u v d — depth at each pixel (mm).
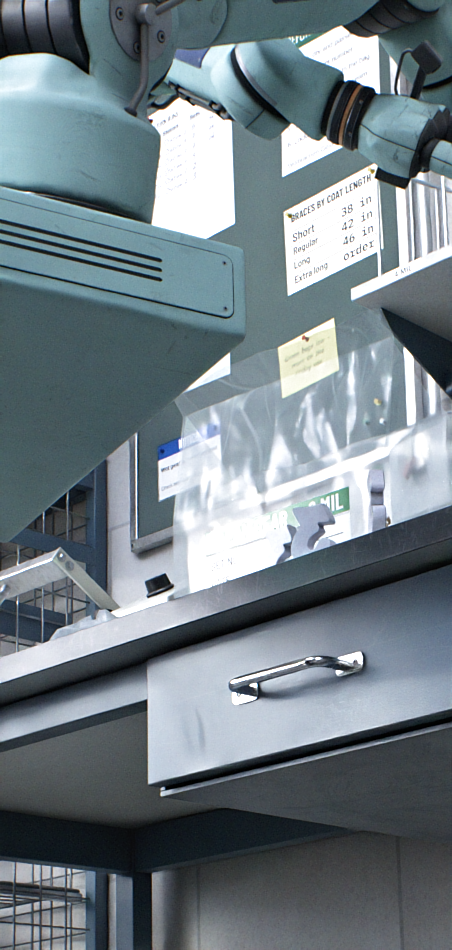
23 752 2288
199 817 2698
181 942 2790
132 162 1353
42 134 1319
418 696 1613
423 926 2477
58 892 2874
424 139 1623
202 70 1732
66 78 1333
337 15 1584
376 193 2355
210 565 1932
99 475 3089
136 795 2571
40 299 1288
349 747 1686
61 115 1319
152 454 3013
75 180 1325
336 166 2831
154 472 3002
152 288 1327
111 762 2362
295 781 1802
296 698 1714
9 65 1351
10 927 3076
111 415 1487
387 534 1615
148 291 1324
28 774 2411
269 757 1734
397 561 1628
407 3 1642
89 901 2904
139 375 1416
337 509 1833
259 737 1739
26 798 2560
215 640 1803
